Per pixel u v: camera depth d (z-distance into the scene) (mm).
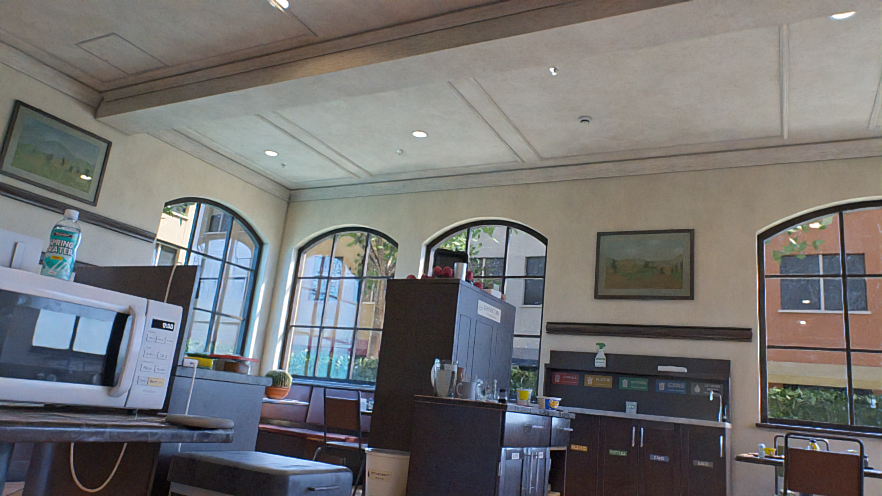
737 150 5386
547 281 5981
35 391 1280
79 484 1704
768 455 3852
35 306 1289
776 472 4543
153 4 4199
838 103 4504
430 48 4017
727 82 4390
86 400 1374
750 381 4969
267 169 7124
